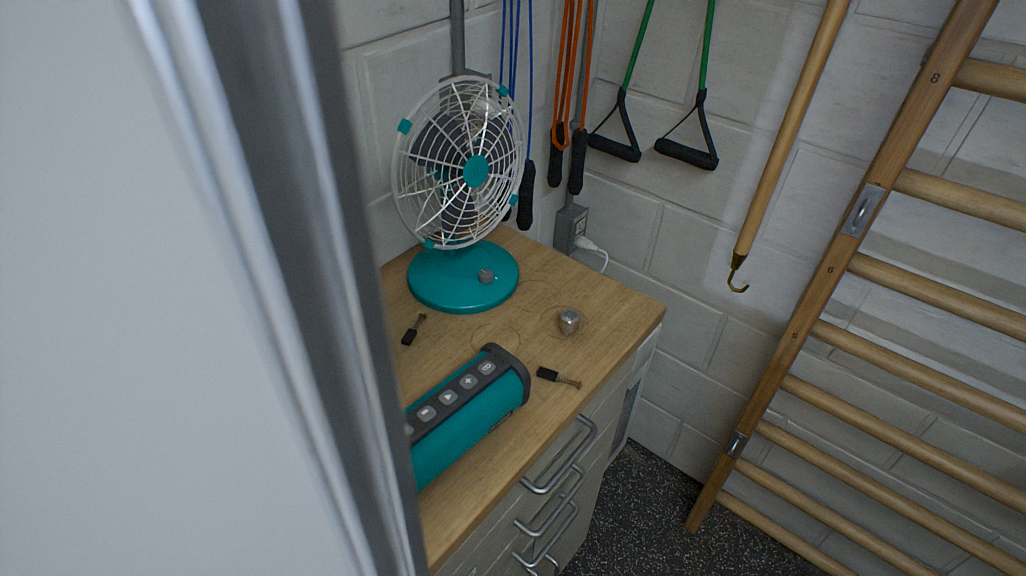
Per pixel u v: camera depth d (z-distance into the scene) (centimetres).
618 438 154.5
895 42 79.6
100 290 13.0
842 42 83.6
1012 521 105.0
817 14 84.2
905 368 90.8
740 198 106.7
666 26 99.0
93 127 11.4
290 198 12.2
